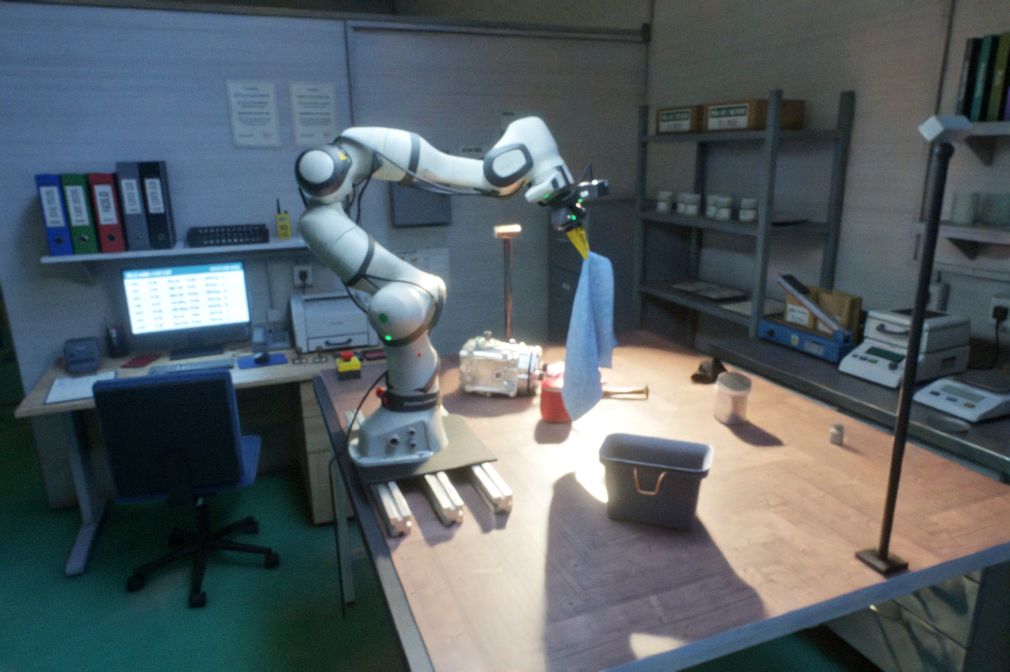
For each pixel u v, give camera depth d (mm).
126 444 2271
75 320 3036
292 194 3253
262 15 3024
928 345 2014
